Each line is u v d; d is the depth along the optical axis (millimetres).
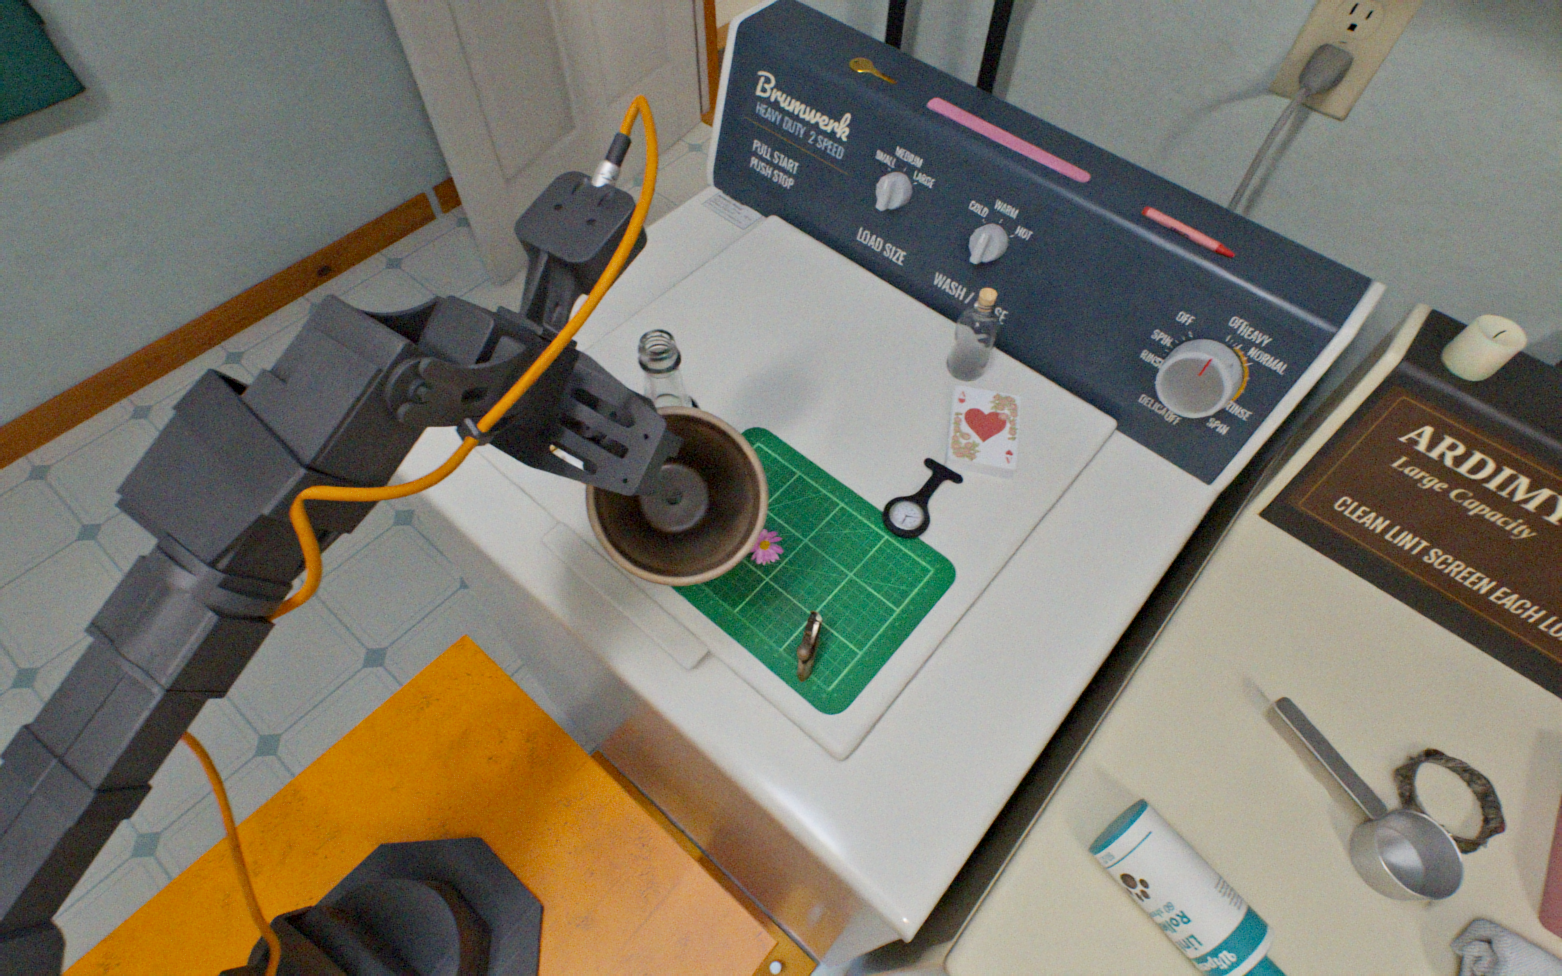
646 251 915
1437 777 635
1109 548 733
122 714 288
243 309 2000
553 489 718
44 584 1653
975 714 648
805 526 705
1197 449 758
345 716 1535
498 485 744
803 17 861
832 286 866
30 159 1531
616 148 384
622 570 682
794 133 869
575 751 768
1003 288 802
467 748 766
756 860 938
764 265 879
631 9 2053
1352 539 710
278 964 507
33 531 1715
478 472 751
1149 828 555
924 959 651
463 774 753
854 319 841
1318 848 604
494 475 750
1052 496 735
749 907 1378
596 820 736
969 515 720
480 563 830
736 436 510
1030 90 878
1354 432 671
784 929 1373
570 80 1993
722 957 683
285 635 1614
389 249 2202
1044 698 657
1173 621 701
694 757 717
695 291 854
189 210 1791
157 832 1416
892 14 845
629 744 1040
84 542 1706
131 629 290
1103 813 611
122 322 1818
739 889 1392
